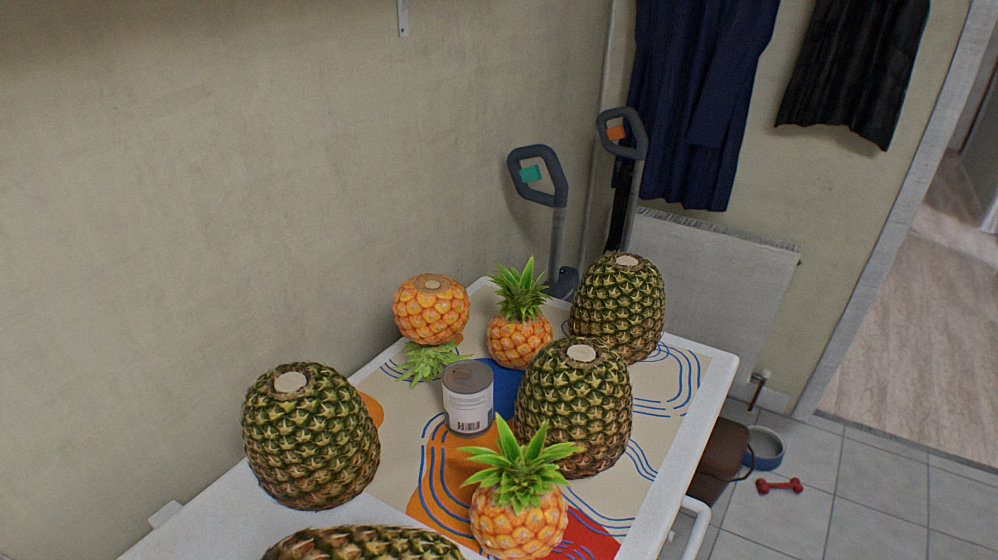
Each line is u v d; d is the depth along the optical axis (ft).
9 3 1.386
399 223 3.525
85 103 1.734
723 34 4.393
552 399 2.169
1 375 1.761
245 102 2.293
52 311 1.871
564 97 4.958
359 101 2.867
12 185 1.616
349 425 2.094
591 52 5.119
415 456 2.611
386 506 2.372
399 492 2.434
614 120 5.716
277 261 2.768
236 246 2.520
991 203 11.213
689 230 5.619
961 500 5.444
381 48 2.860
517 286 2.830
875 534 5.134
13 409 1.831
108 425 2.215
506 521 1.993
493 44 3.723
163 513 2.303
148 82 1.901
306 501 2.116
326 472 2.063
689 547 2.311
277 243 2.728
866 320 8.347
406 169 3.400
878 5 3.762
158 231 2.154
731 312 5.873
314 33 2.462
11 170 1.598
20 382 1.832
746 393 6.697
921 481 5.686
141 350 2.256
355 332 3.520
